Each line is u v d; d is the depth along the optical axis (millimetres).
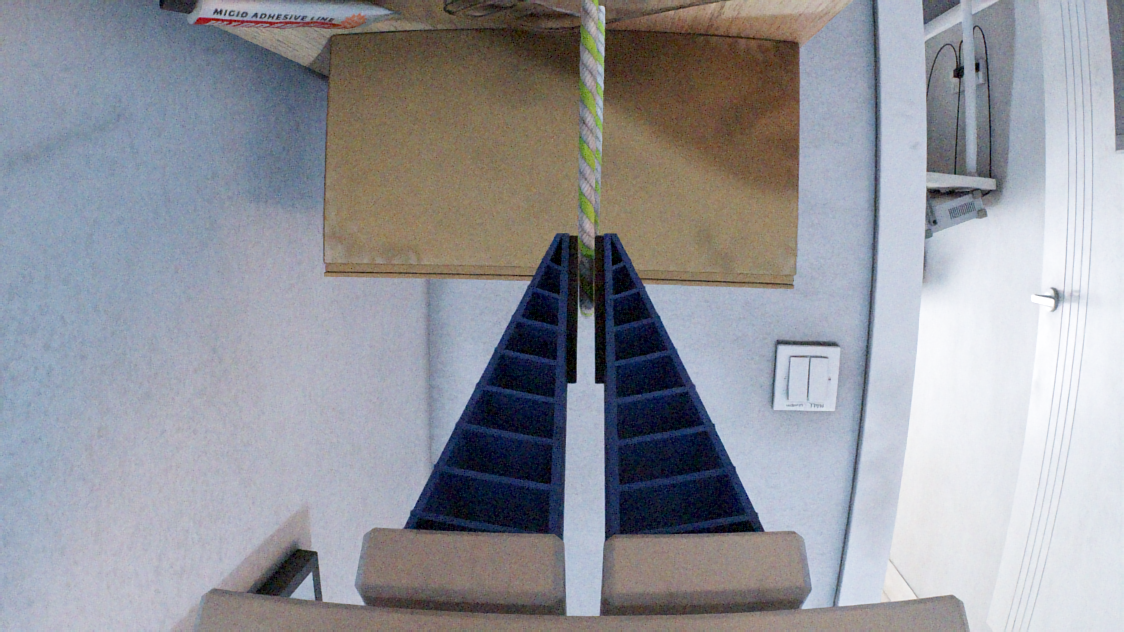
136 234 344
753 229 421
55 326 281
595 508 1019
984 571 2253
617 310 163
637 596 105
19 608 244
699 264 425
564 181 421
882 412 956
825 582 1012
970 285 2549
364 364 733
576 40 410
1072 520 1576
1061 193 1701
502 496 128
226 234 443
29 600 251
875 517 976
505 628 94
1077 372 1620
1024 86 2063
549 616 96
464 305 993
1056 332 1736
